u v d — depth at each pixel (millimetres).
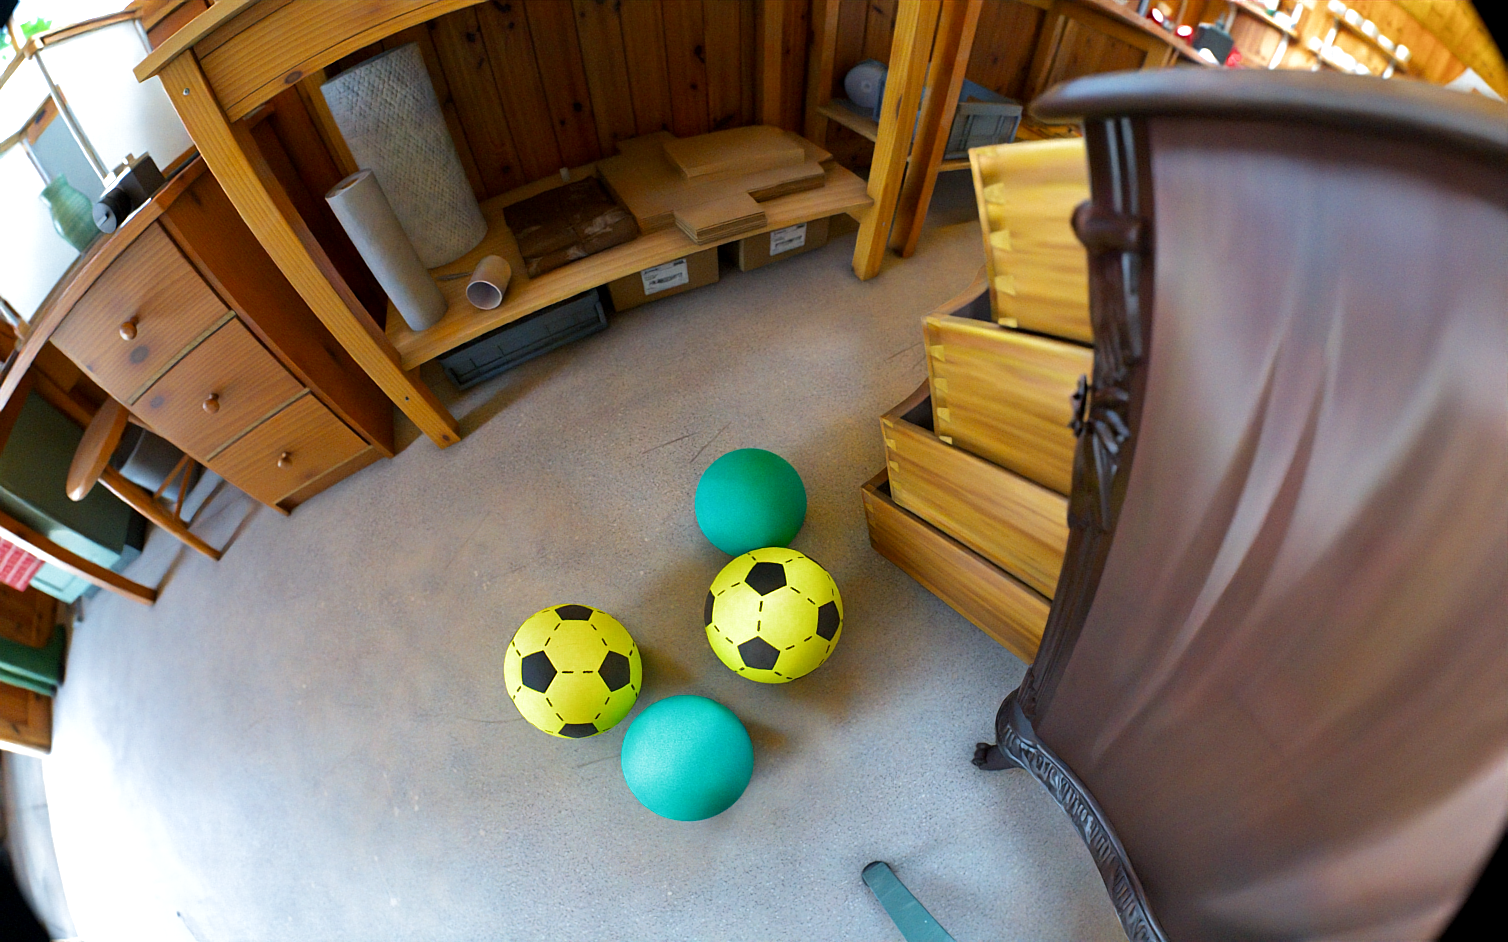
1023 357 309
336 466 784
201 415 482
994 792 547
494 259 734
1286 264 88
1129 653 240
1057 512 344
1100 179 155
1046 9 1075
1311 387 93
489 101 817
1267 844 93
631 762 471
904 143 813
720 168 896
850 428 905
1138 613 225
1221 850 129
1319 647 95
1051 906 418
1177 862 170
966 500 456
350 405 738
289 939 278
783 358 1001
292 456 684
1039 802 527
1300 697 101
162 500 774
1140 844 224
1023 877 459
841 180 994
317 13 224
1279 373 106
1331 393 84
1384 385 60
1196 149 100
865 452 877
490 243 878
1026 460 354
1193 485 166
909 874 488
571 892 469
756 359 999
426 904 415
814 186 960
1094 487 240
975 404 381
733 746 490
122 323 271
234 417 538
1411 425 51
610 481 844
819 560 767
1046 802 525
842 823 541
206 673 549
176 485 738
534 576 745
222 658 579
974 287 420
